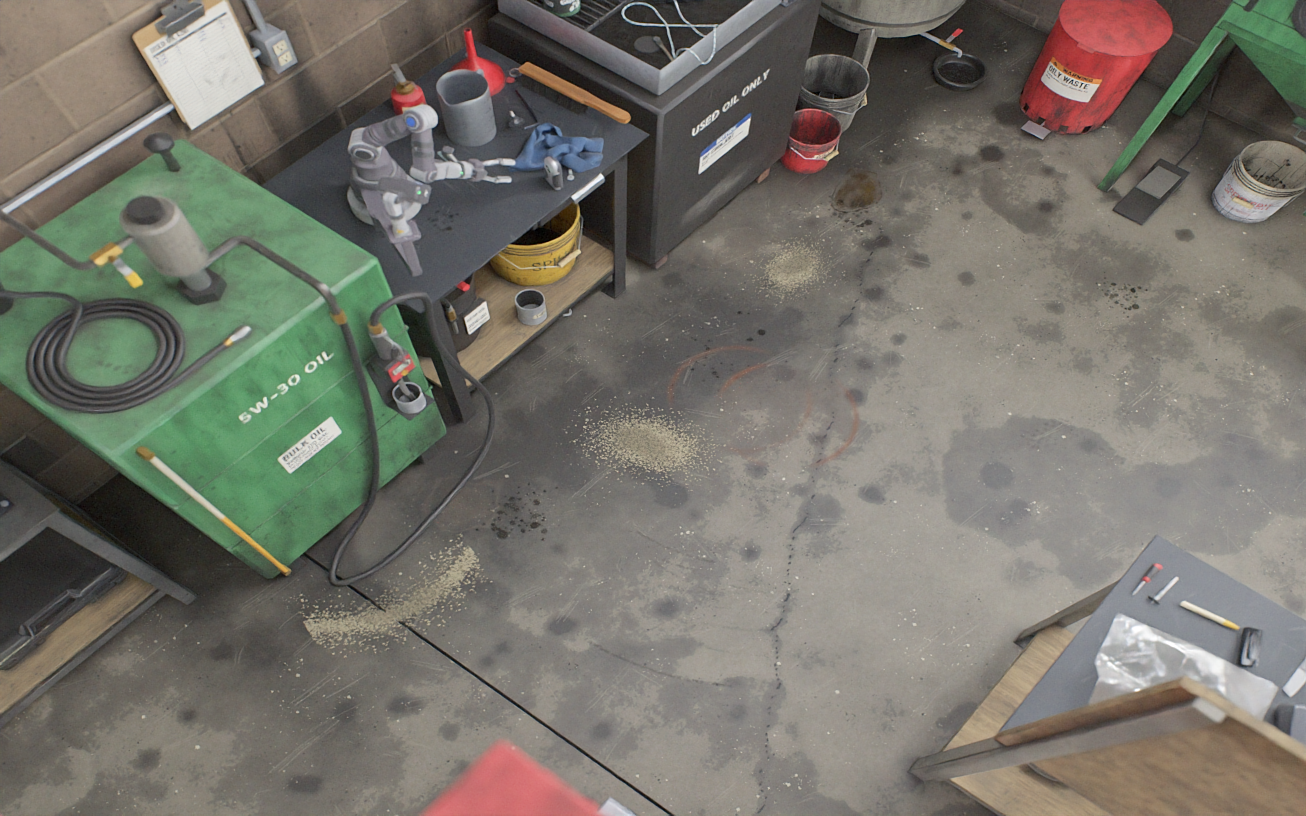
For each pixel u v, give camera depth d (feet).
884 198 12.942
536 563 10.759
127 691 10.073
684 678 10.294
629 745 10.000
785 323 12.110
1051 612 10.703
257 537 9.299
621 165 9.927
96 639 10.281
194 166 8.002
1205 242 12.802
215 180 7.950
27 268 7.557
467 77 9.151
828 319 12.152
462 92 9.326
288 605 10.488
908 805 9.842
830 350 11.971
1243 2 10.102
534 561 10.767
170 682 10.123
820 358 11.921
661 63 9.604
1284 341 12.215
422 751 9.917
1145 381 11.923
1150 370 11.988
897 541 10.986
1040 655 9.846
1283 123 13.260
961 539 11.018
